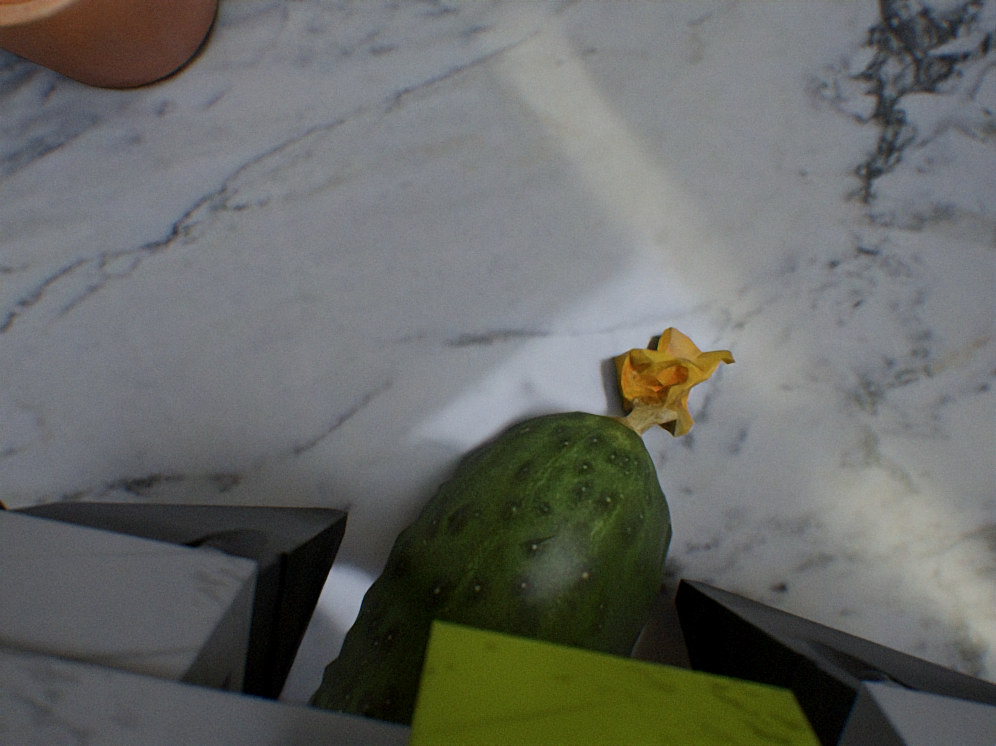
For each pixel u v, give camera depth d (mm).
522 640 56
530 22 166
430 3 167
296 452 165
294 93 167
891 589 162
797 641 103
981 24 164
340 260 166
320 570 129
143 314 167
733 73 165
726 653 117
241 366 166
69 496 166
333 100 167
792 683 96
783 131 165
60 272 167
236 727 56
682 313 164
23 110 168
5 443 167
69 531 77
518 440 135
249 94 167
